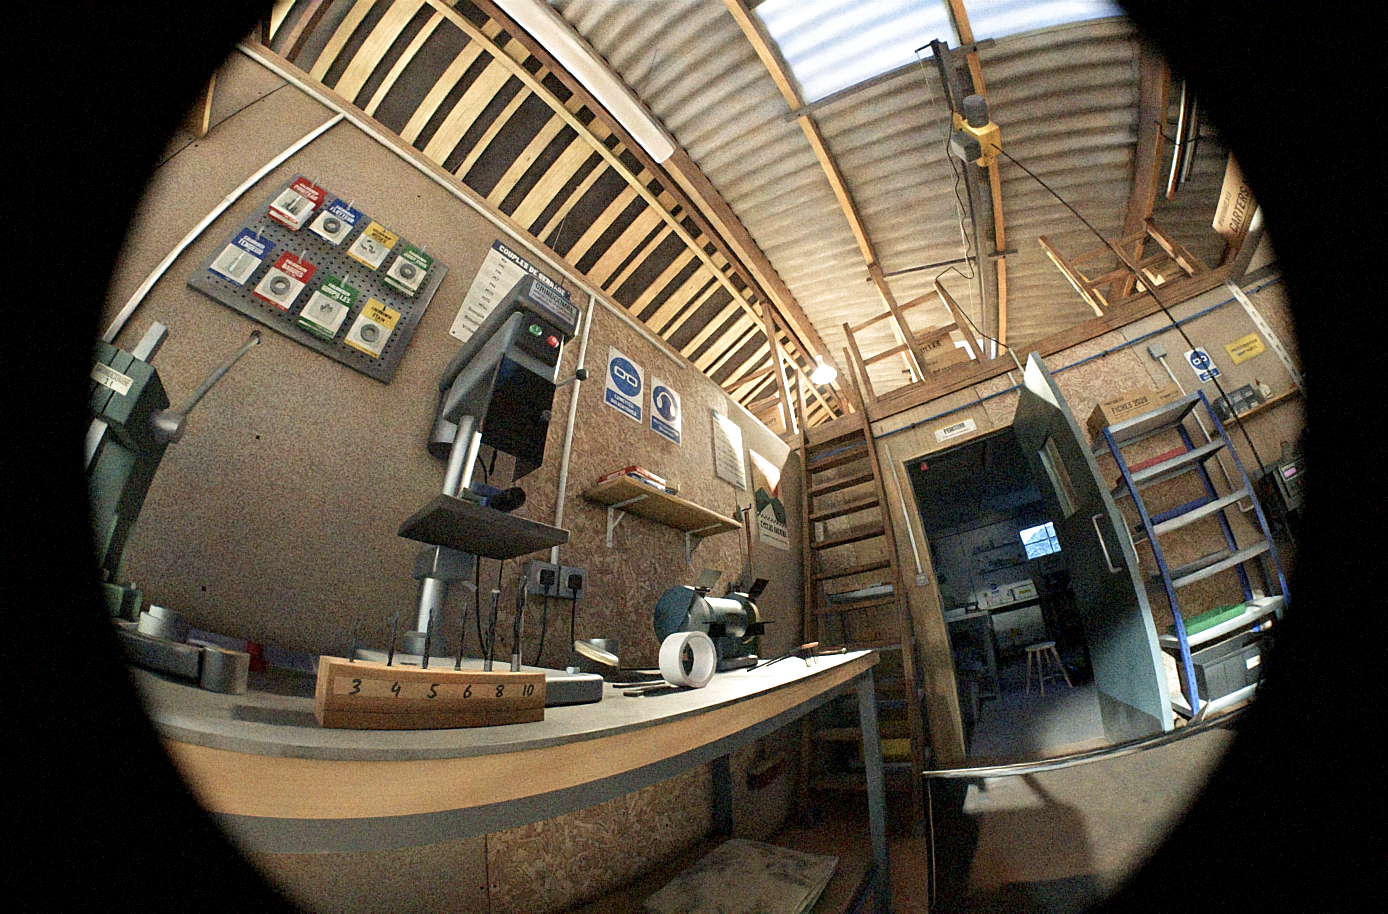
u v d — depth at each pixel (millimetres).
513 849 595
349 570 593
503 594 858
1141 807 302
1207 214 1502
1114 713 1141
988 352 3914
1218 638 983
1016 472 4176
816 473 2938
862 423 2762
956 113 1775
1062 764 442
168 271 360
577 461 1208
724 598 1156
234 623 387
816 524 2913
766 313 4172
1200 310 1440
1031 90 1600
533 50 2035
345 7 1301
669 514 1350
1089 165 1845
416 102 2091
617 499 1201
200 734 81
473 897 473
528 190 2988
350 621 562
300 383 597
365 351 684
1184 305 1530
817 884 637
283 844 98
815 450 3060
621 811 847
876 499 2306
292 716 157
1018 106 1767
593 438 1302
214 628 355
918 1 1392
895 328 4336
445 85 2080
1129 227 2034
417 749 170
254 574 443
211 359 442
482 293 1077
